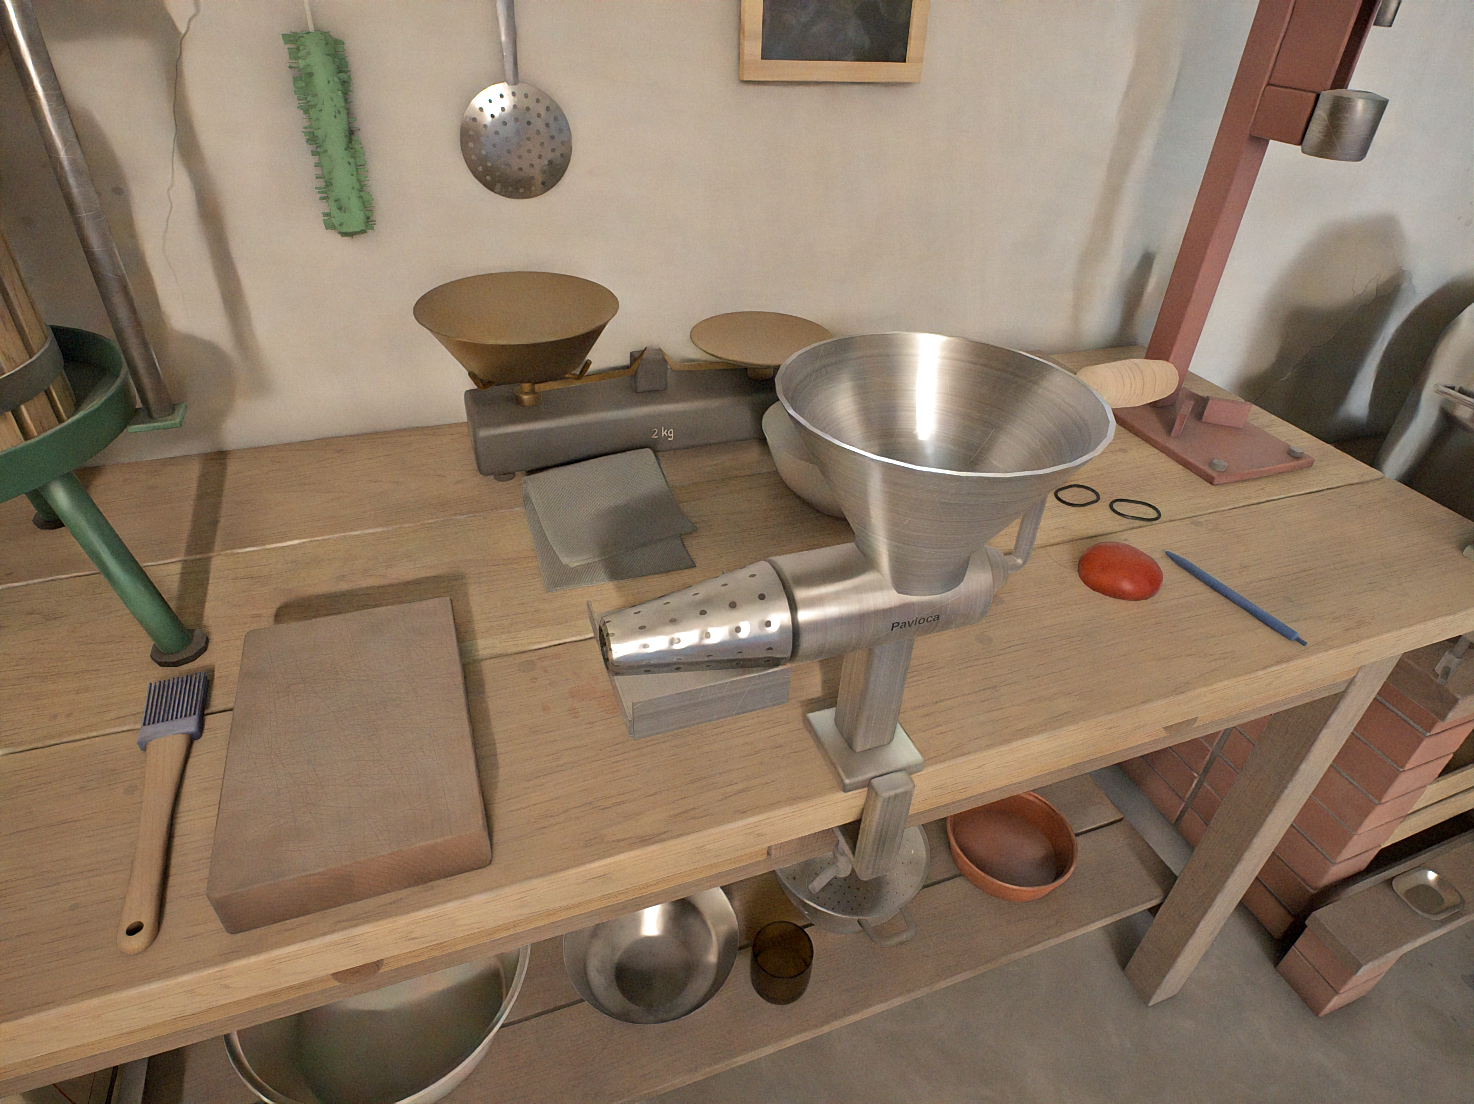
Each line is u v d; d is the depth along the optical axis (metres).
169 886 0.464
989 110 0.955
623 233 0.888
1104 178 1.059
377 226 0.802
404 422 0.917
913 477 0.368
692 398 0.866
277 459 0.850
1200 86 1.033
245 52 0.694
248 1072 0.871
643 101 0.824
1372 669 0.892
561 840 0.501
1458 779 1.280
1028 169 1.014
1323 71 0.768
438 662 0.571
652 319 0.952
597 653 0.637
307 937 0.444
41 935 0.436
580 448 0.839
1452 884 1.295
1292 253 1.246
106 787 0.515
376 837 0.457
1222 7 0.984
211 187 0.738
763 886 1.214
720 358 0.845
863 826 0.555
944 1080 1.193
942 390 0.496
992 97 0.947
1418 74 1.143
